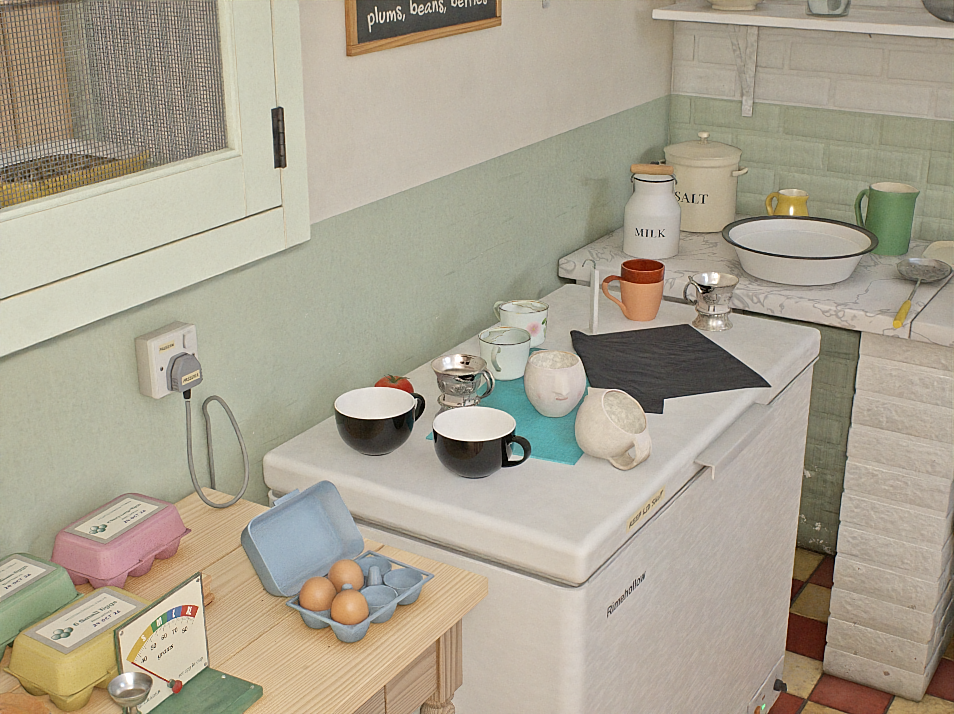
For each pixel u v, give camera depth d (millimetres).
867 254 2849
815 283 2636
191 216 1315
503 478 1855
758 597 2433
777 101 3043
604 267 2766
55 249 1173
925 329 2438
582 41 2733
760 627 2485
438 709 1737
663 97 3143
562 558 1690
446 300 2461
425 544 1820
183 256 1316
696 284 2403
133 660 1369
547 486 1832
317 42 1993
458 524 1768
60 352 1671
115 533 1657
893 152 2936
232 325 1948
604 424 1846
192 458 1844
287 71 1398
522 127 2585
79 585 1681
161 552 1727
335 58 2038
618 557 1789
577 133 2792
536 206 2697
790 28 2972
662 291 2466
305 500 1704
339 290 2163
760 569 2409
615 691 1879
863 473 2656
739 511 2228
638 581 1874
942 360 2496
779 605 2575
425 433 1999
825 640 2974
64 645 1423
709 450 1992
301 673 1500
